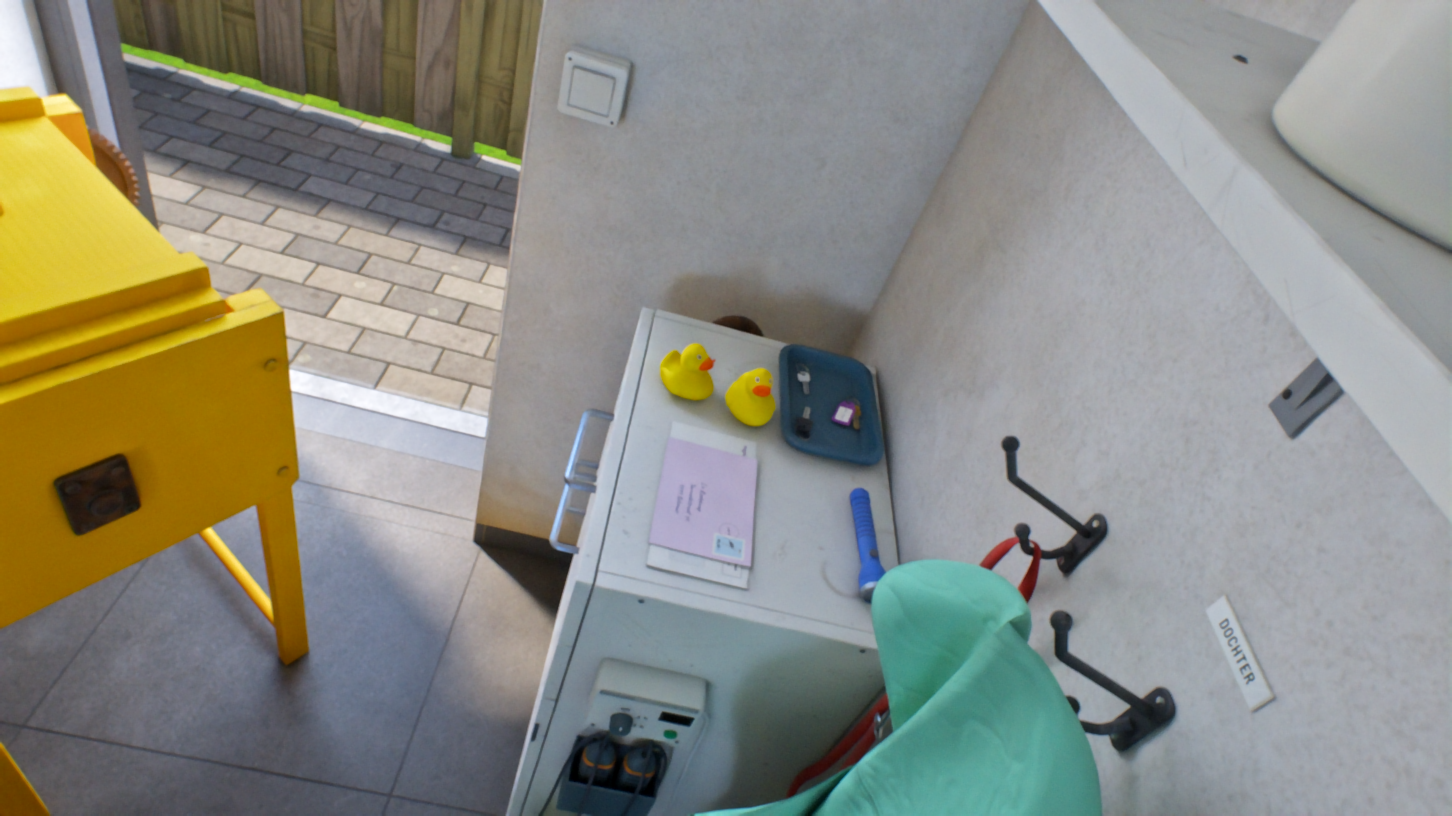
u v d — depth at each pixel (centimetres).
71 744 133.7
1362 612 39.3
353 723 147.8
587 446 159.3
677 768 106.8
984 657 48.0
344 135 289.5
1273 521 45.7
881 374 119.1
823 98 110.6
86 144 119.4
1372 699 37.8
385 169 280.8
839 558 92.2
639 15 105.4
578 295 135.5
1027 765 45.4
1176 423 55.4
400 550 175.8
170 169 249.3
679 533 88.2
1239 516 48.1
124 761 134.0
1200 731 46.8
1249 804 42.6
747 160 117.4
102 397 87.0
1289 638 42.8
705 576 85.1
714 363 111.8
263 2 270.1
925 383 101.5
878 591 59.7
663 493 91.7
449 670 159.6
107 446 91.1
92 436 88.9
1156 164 65.5
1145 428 58.4
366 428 197.3
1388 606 38.2
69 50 146.5
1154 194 64.7
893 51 105.8
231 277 222.4
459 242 261.7
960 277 99.3
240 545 166.8
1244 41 38.0
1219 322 53.9
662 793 112.4
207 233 233.1
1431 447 15.8
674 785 110.4
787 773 105.3
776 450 102.4
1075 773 43.5
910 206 120.1
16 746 131.5
